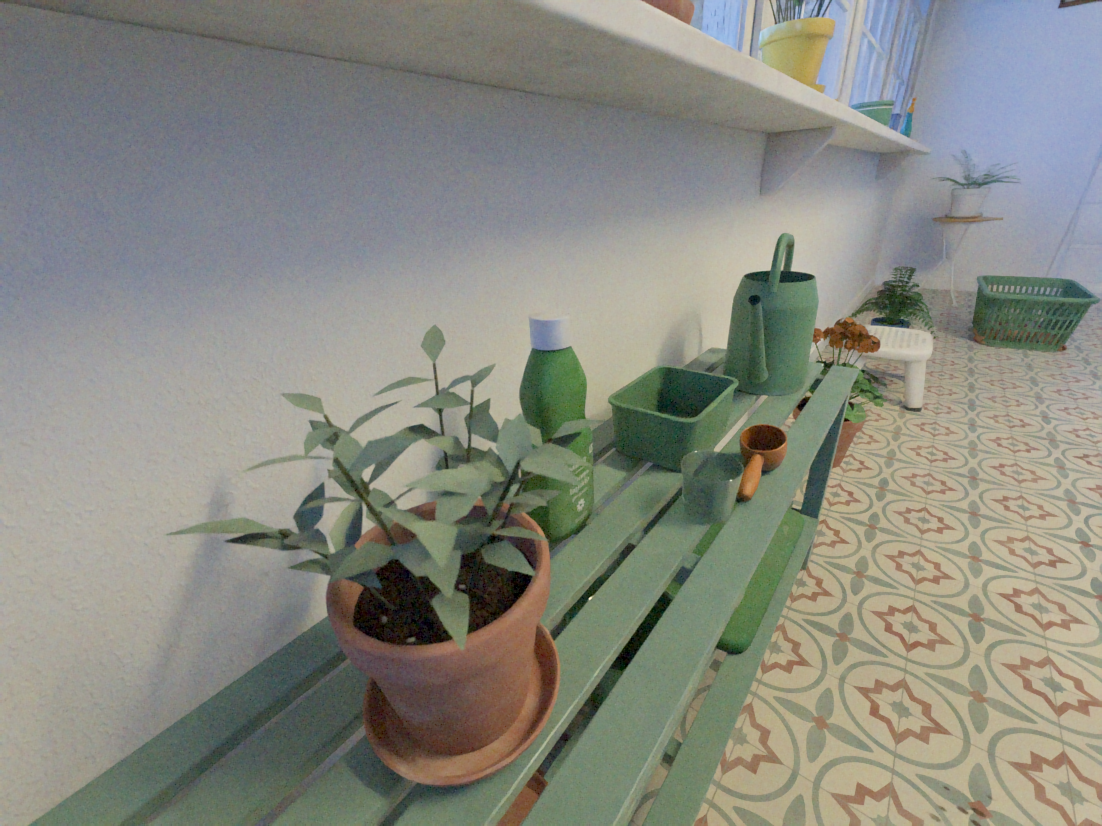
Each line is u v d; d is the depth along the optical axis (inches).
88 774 12.67
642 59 15.23
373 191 15.13
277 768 12.23
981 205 126.41
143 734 13.51
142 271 11.18
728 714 25.18
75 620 11.70
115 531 11.92
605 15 12.33
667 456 23.71
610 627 15.65
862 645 34.98
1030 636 34.97
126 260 10.91
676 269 34.05
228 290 12.63
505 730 12.38
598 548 19.10
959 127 123.62
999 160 121.39
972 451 58.16
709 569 17.77
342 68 13.58
